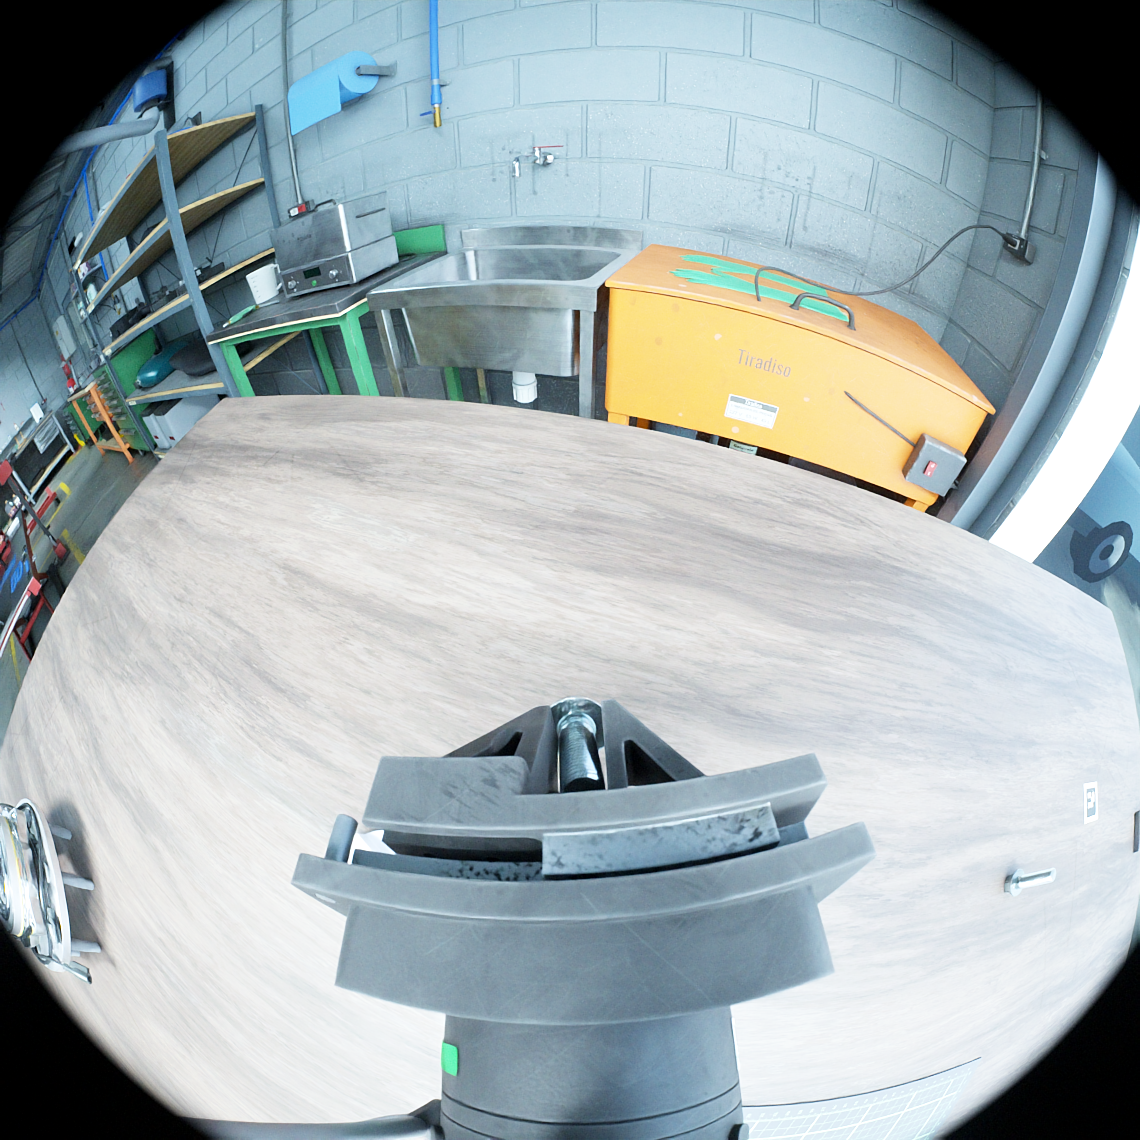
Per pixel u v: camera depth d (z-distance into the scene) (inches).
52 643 9.48
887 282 29.89
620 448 15.80
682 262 30.11
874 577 12.23
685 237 35.60
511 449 15.79
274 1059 2.98
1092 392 10.19
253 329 34.65
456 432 16.59
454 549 12.87
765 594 11.87
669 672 10.50
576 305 28.74
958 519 27.30
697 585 12.08
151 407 63.37
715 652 10.81
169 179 15.76
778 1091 3.22
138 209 24.05
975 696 9.29
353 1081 3.31
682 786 2.63
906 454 26.26
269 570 12.42
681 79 19.25
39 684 7.90
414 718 9.71
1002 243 14.94
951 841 6.76
